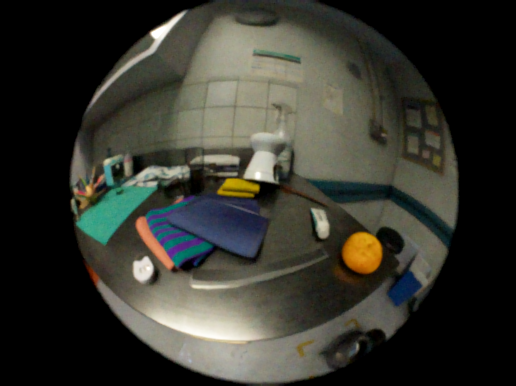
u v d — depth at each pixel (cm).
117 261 6.0
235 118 52.7
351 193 78.8
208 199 24.8
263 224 21.3
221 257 14.3
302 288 10.7
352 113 59.4
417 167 52.4
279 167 47.0
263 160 33.2
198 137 52.8
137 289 5.1
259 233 18.2
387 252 12.9
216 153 55.8
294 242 18.1
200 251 13.0
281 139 33.1
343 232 20.1
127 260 7.6
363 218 98.0
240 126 54.6
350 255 12.4
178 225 14.5
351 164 72.8
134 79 15.0
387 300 37.7
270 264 13.7
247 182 33.3
